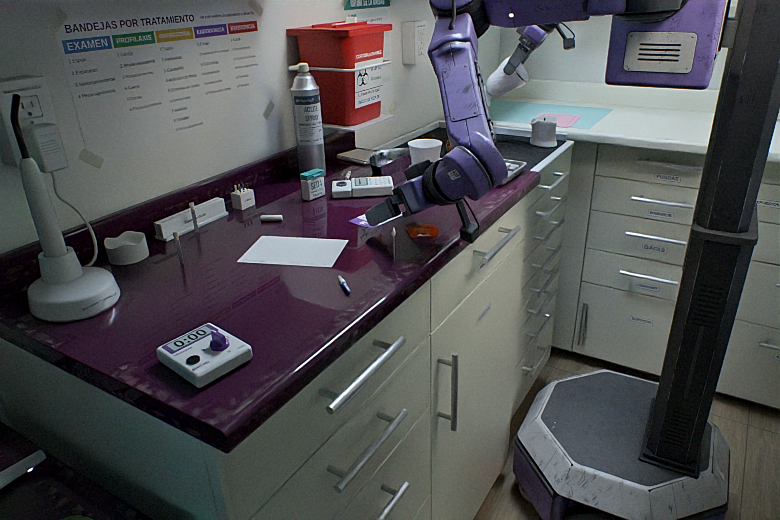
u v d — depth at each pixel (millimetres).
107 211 956
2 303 781
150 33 955
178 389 603
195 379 594
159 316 739
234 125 1154
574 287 1988
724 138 1025
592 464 1344
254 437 622
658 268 1811
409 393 948
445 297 994
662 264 1799
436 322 983
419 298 906
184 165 1070
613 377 1632
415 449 1020
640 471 1320
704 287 1129
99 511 648
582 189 1838
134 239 900
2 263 797
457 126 832
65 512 648
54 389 726
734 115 1001
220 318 730
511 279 1299
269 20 1176
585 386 1600
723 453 1413
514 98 2211
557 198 1567
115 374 630
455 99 856
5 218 821
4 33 771
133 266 874
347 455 810
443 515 1232
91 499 664
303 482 725
